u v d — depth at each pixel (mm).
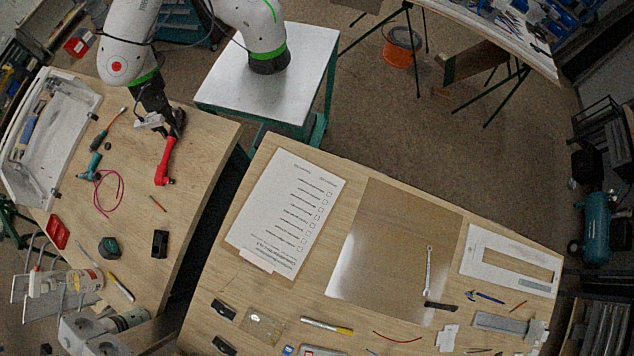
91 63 1909
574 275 1272
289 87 690
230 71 712
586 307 982
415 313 509
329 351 475
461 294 519
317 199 584
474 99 1387
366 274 538
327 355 483
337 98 1674
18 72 1697
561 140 1630
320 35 754
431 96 1675
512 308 497
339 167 610
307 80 697
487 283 523
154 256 534
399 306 515
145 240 575
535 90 1785
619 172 947
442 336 483
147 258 562
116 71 305
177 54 1838
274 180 597
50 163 621
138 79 431
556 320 1178
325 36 753
